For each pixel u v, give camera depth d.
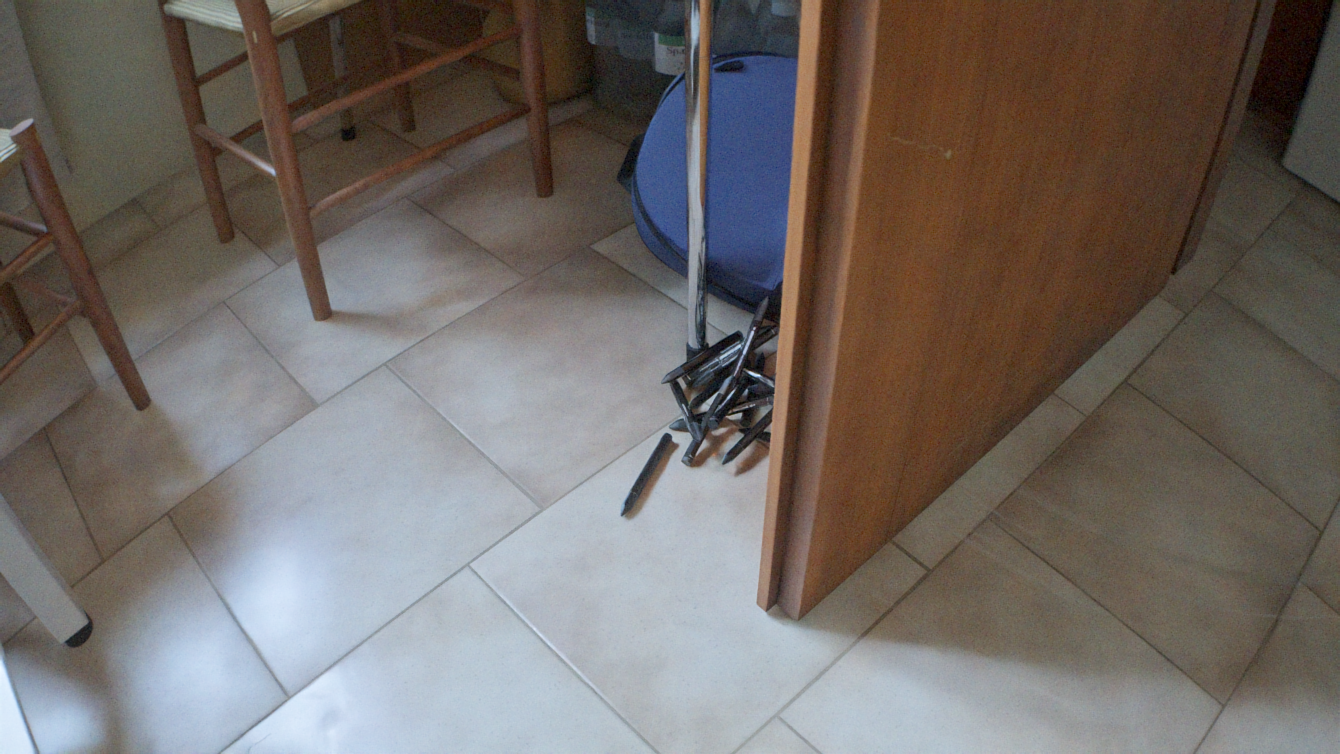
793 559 0.857
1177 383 1.140
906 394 0.772
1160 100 0.792
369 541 0.988
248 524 1.003
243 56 1.138
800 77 0.486
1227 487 1.039
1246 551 0.984
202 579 0.961
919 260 0.641
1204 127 0.952
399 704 0.880
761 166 1.025
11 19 0.939
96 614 0.933
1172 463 1.058
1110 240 0.927
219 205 1.269
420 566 0.970
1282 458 1.070
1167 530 1.000
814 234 0.581
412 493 1.025
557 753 0.855
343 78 1.315
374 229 1.319
